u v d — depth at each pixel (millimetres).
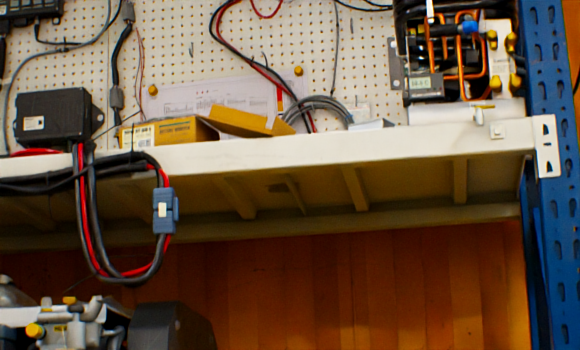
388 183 2577
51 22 3020
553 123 2139
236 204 2619
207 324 2567
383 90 2839
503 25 2263
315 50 2891
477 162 2437
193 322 2427
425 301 2821
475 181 2589
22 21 2999
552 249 2083
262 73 2884
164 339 2197
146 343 2199
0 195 2230
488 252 2809
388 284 2838
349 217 2729
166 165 2230
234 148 2219
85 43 2967
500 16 2270
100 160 2232
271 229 2749
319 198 2685
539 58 2184
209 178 2482
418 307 2821
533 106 2156
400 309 2826
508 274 2809
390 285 2839
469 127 2163
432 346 2785
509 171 2517
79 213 2188
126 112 2923
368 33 2882
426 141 2168
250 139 2220
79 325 2121
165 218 2154
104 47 2978
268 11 2936
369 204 2730
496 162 2443
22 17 2998
